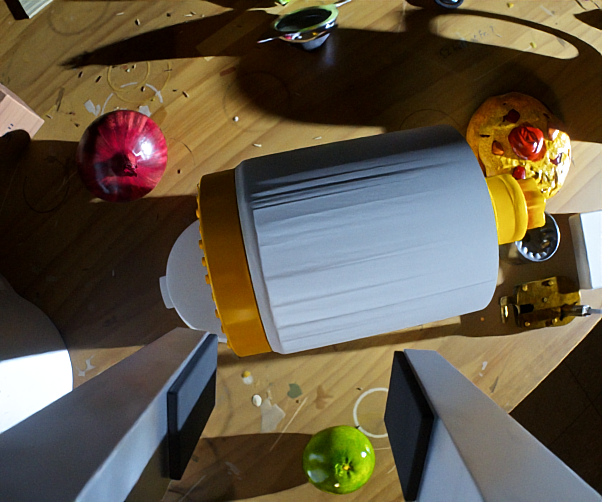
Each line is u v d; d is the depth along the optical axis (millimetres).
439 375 88
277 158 243
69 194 425
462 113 437
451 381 85
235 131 432
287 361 417
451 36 444
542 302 412
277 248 216
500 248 414
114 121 359
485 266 226
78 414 58
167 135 431
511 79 441
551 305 412
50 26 439
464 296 235
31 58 436
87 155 356
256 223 218
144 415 62
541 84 442
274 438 412
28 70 435
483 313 423
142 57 437
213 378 102
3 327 352
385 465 411
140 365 80
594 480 1187
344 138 433
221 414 412
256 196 223
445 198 220
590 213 410
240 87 436
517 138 404
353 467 365
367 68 439
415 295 229
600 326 1224
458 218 219
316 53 439
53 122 431
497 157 410
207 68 437
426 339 420
